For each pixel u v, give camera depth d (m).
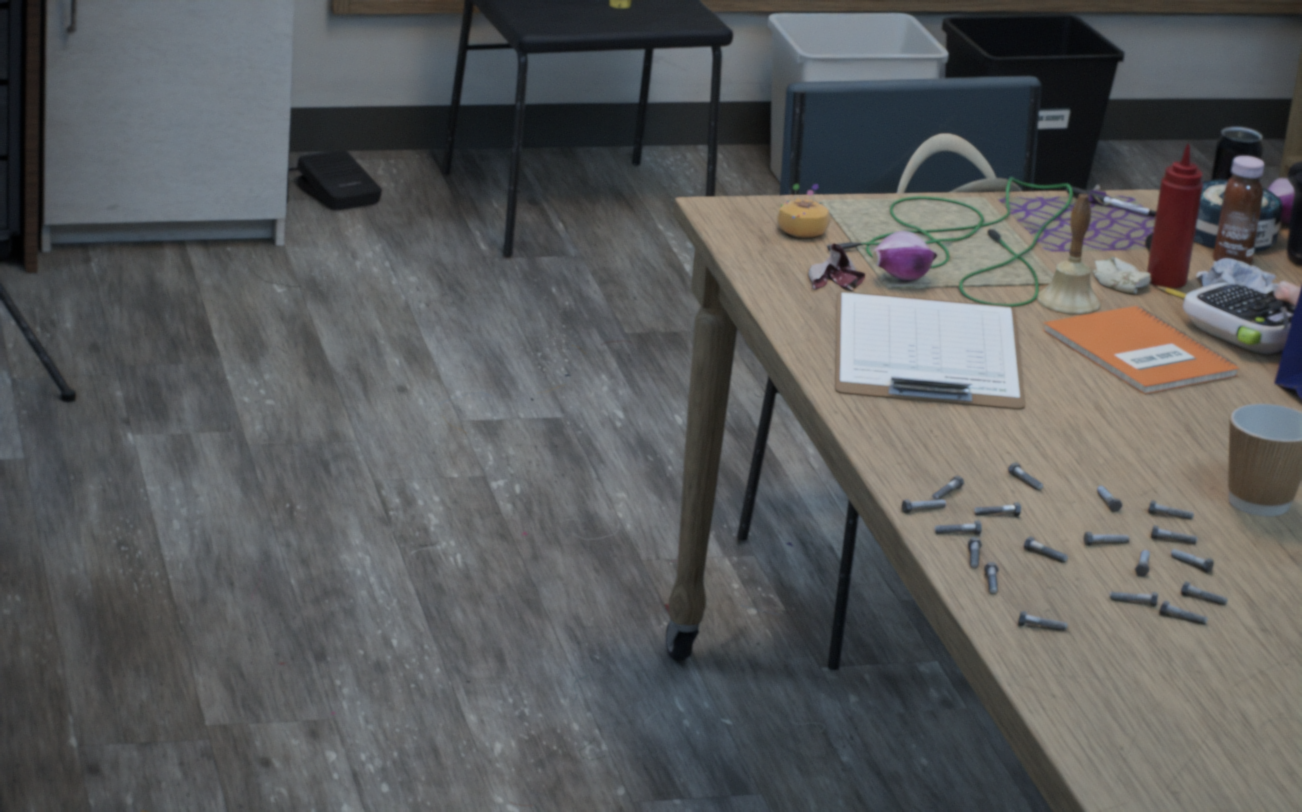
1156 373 4.169
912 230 4.549
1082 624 3.576
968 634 3.538
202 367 5.719
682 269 6.282
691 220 4.542
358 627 4.939
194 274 6.080
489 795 4.544
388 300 6.041
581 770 4.623
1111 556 3.727
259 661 4.823
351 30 6.589
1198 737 3.373
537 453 5.520
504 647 4.921
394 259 6.216
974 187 4.725
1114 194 4.762
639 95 6.655
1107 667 3.493
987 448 3.958
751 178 6.742
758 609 5.091
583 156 6.780
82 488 5.271
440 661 4.867
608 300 6.121
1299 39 7.124
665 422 5.667
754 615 5.072
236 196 6.143
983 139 5.052
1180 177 4.384
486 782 4.574
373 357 5.812
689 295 6.172
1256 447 3.802
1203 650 3.543
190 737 4.614
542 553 5.200
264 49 6.021
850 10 6.794
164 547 5.115
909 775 4.680
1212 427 4.063
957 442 3.966
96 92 5.979
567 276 6.207
